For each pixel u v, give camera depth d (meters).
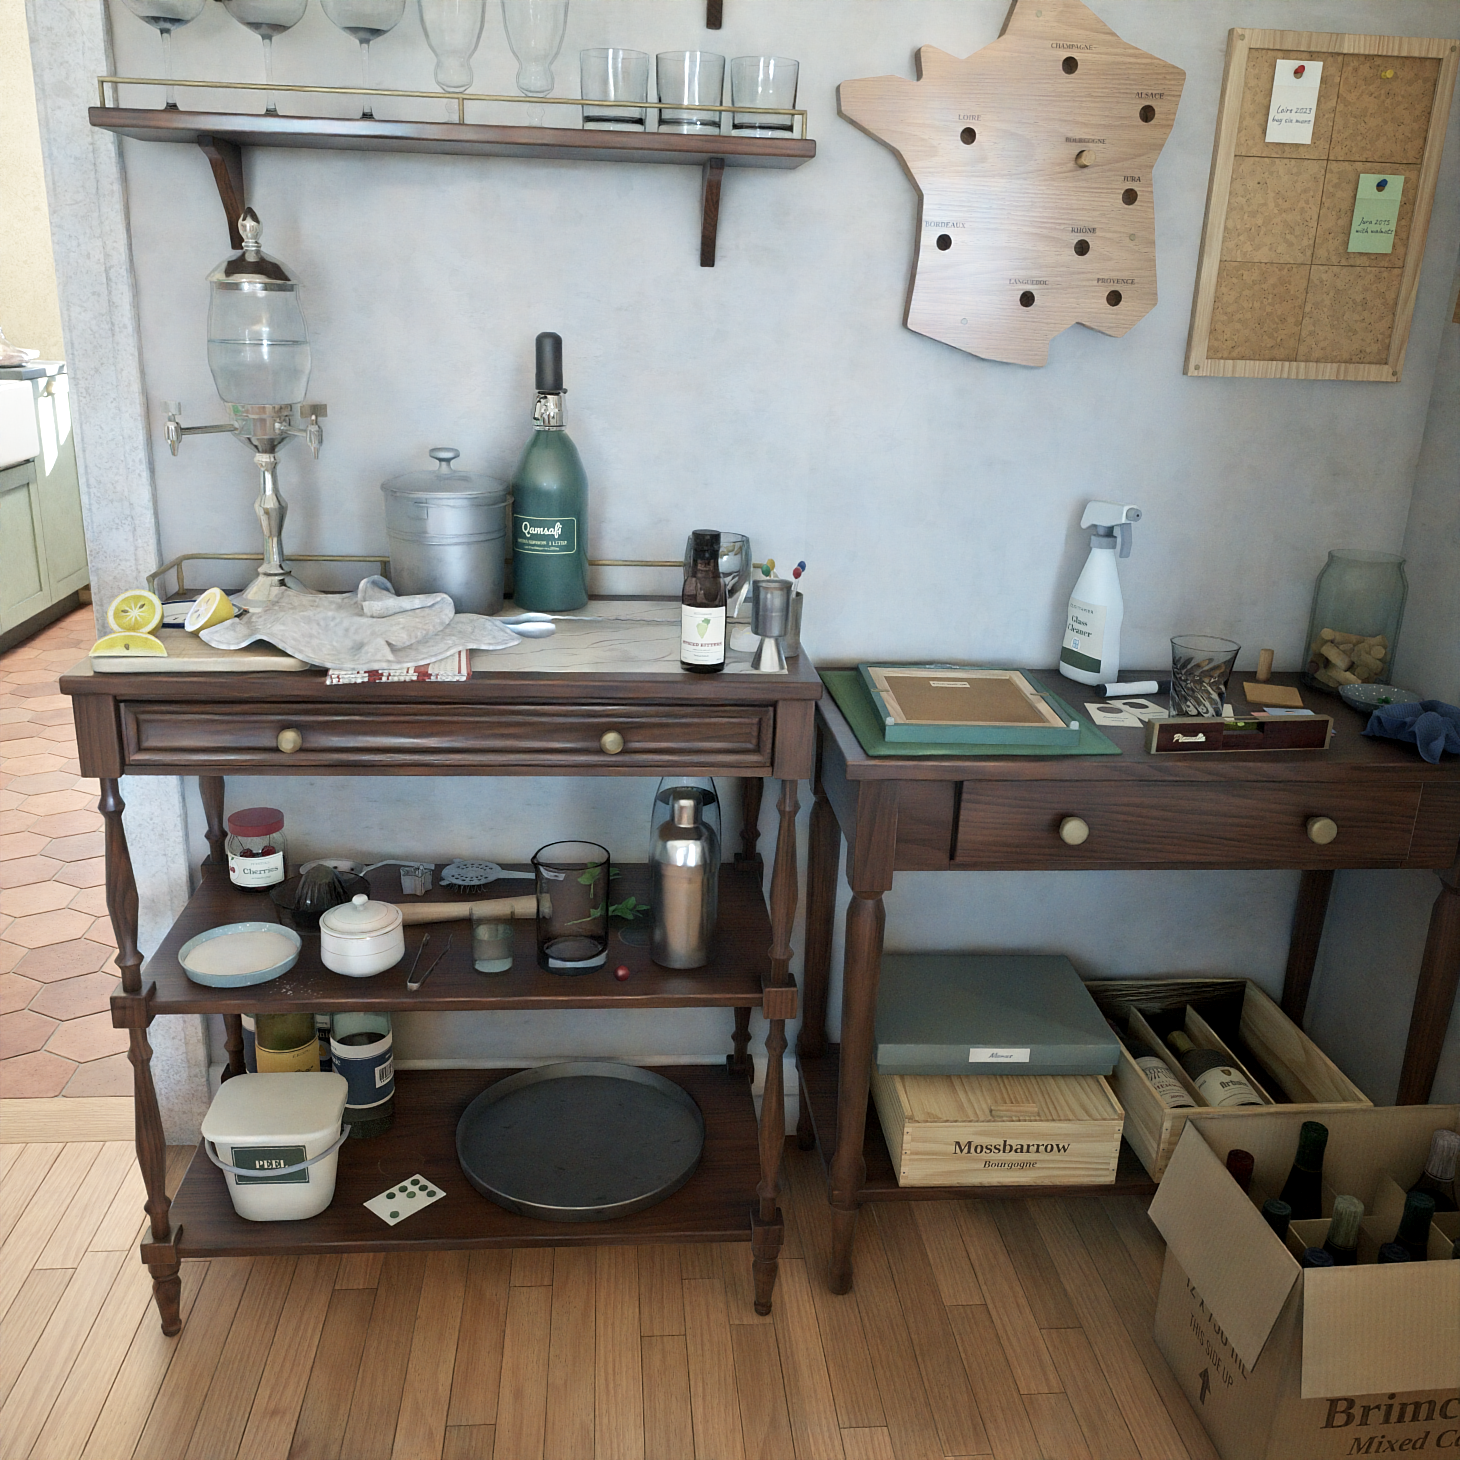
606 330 1.757
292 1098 1.696
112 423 1.726
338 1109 1.679
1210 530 1.910
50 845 3.098
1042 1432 1.595
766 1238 1.707
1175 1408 1.636
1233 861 1.646
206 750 1.463
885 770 1.538
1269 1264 1.440
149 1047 1.573
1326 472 1.899
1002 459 1.854
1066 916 2.084
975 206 1.715
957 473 1.854
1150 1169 1.788
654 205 1.714
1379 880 1.994
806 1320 1.754
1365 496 1.914
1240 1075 1.879
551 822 1.963
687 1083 2.023
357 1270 1.814
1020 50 1.663
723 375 1.787
